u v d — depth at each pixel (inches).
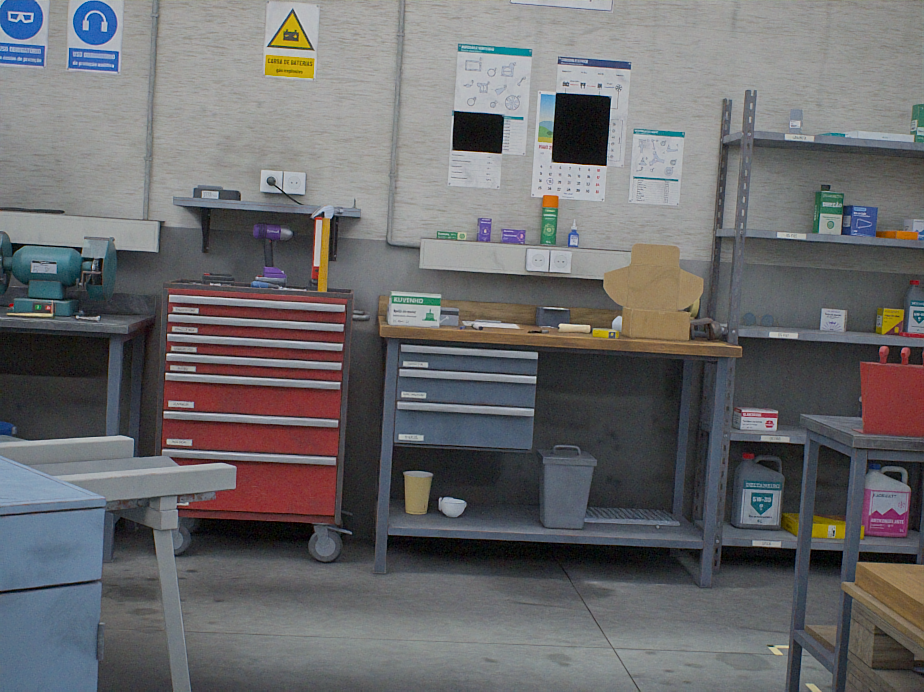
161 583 109.71
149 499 110.47
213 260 211.06
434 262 209.16
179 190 209.81
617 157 214.91
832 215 212.61
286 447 194.47
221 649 153.85
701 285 203.54
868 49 216.88
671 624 176.59
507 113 212.96
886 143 204.38
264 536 212.91
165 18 207.63
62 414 211.02
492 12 211.59
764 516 215.12
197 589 178.92
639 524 206.39
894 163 218.68
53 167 208.00
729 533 210.71
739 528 215.23
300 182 209.46
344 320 193.73
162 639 156.18
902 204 219.31
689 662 160.33
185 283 191.62
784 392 220.15
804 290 219.10
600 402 217.80
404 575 193.61
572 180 214.61
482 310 214.62
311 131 210.75
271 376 193.51
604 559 212.00
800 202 217.92
